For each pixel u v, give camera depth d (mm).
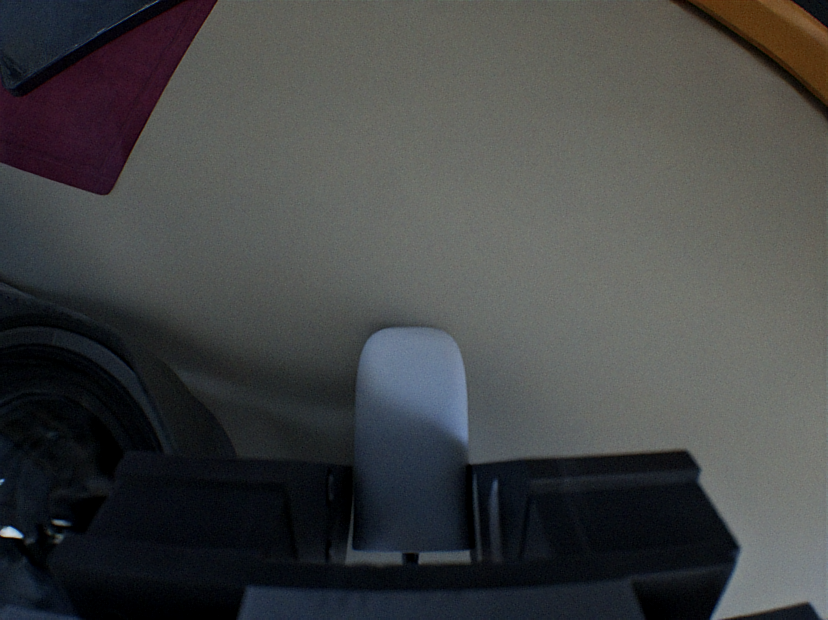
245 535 64
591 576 54
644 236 205
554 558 57
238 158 213
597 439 185
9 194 210
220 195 209
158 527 64
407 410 143
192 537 63
